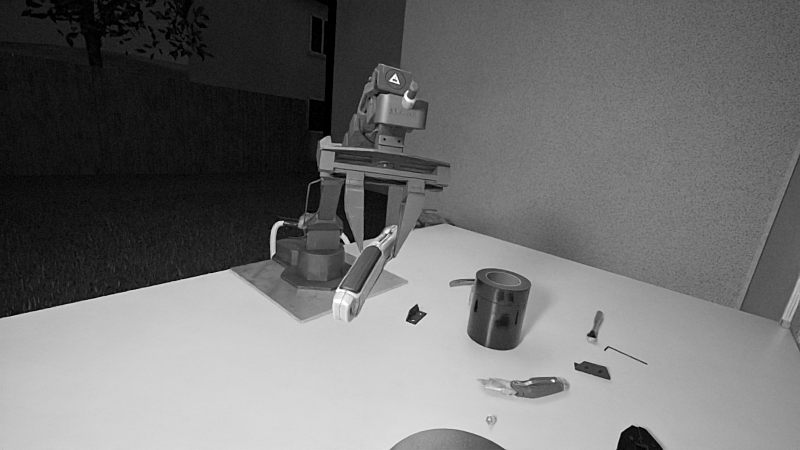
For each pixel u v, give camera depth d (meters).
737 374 0.748
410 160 0.403
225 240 3.707
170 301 0.794
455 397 0.594
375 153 0.389
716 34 2.122
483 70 3.117
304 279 0.936
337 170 0.393
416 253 1.287
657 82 2.335
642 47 2.363
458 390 0.612
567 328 0.864
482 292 0.735
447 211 3.564
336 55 7.699
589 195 2.691
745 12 2.032
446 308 0.899
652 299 1.097
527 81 2.882
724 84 2.128
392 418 0.537
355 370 0.634
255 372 0.603
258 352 0.655
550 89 2.775
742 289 2.195
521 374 0.672
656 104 2.353
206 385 0.563
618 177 2.551
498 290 0.711
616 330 0.880
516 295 0.710
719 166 2.190
